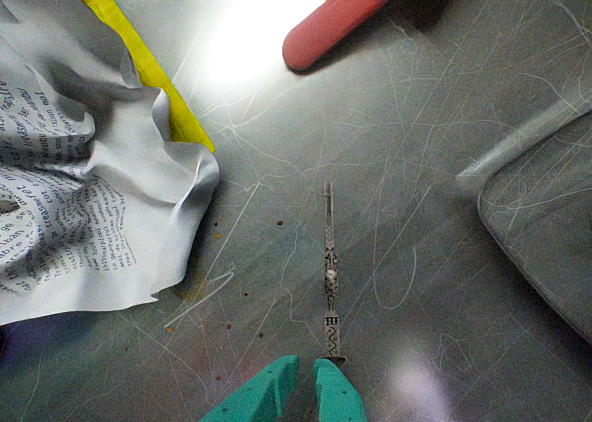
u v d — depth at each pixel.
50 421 0.184
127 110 0.158
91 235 0.169
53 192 0.145
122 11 0.159
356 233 0.168
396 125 0.161
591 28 0.155
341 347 0.175
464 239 0.167
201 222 0.170
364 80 0.159
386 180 0.164
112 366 0.181
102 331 0.178
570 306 0.168
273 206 0.168
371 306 0.172
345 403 0.086
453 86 0.158
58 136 0.144
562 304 0.167
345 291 0.172
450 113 0.160
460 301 0.170
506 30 0.155
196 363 0.179
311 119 0.162
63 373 0.181
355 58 0.158
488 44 0.156
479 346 0.173
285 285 0.172
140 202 0.167
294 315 0.174
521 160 0.159
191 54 0.160
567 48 0.156
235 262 0.172
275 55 0.159
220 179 0.167
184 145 0.143
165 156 0.165
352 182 0.165
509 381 0.174
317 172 0.165
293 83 0.160
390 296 0.171
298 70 0.160
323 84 0.160
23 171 0.148
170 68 0.161
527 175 0.161
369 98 0.160
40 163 0.154
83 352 0.180
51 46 0.132
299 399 0.179
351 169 0.164
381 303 0.172
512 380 0.174
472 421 0.177
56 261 0.157
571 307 0.168
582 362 0.172
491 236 0.166
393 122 0.161
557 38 0.155
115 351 0.180
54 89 0.137
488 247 0.167
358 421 0.080
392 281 0.170
